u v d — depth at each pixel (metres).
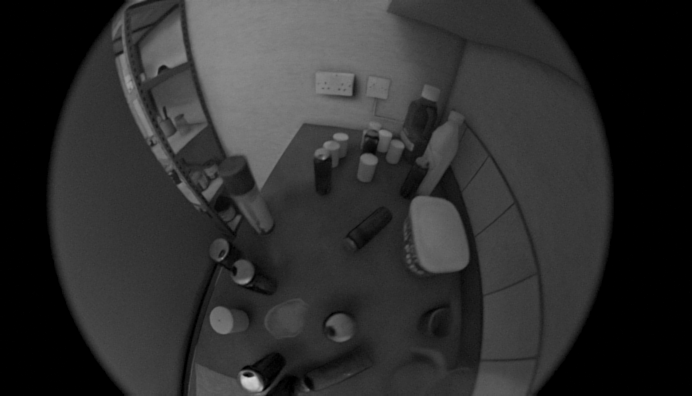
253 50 0.482
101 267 0.077
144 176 0.189
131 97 0.288
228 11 0.314
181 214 0.302
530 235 0.154
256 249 0.375
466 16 0.115
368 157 0.472
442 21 0.211
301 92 0.630
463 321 0.249
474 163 0.354
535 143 0.145
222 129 0.847
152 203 0.216
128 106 0.111
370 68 0.501
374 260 0.369
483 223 0.296
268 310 0.291
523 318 0.100
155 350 0.135
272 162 1.003
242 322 0.240
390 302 0.308
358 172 0.510
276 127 0.795
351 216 0.443
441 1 0.106
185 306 0.292
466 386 0.114
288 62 0.526
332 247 0.388
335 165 0.551
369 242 0.398
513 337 0.098
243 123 0.798
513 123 0.200
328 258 0.371
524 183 0.183
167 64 0.463
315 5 0.327
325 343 0.255
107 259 0.096
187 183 0.729
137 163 0.167
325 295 0.319
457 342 0.225
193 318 0.313
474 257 0.296
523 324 0.093
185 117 0.787
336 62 0.506
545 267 0.099
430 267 0.257
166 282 0.243
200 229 0.373
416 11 0.211
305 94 0.635
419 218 0.323
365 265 0.362
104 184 0.098
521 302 0.122
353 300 0.313
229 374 0.182
